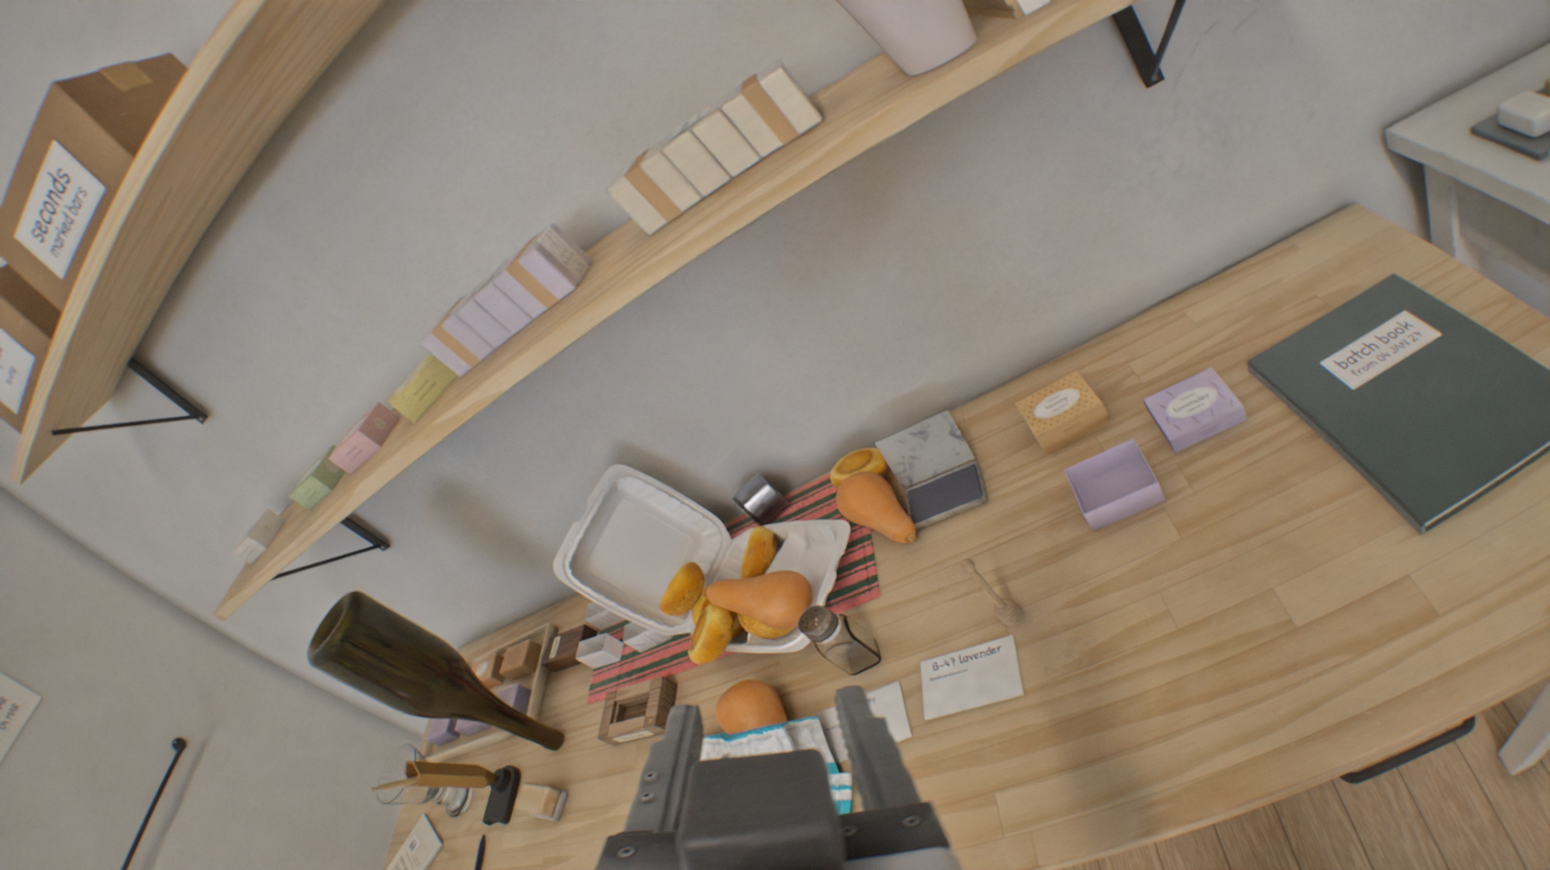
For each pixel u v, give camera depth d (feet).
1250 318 2.191
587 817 2.421
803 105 1.604
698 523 2.958
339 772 4.361
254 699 4.106
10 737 2.552
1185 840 3.105
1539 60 1.635
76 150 1.341
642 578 2.768
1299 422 1.817
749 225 2.347
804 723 2.082
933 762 1.826
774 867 0.387
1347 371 1.748
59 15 1.530
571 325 1.745
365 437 2.263
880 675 2.157
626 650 3.020
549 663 3.176
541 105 2.023
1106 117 2.077
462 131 2.058
